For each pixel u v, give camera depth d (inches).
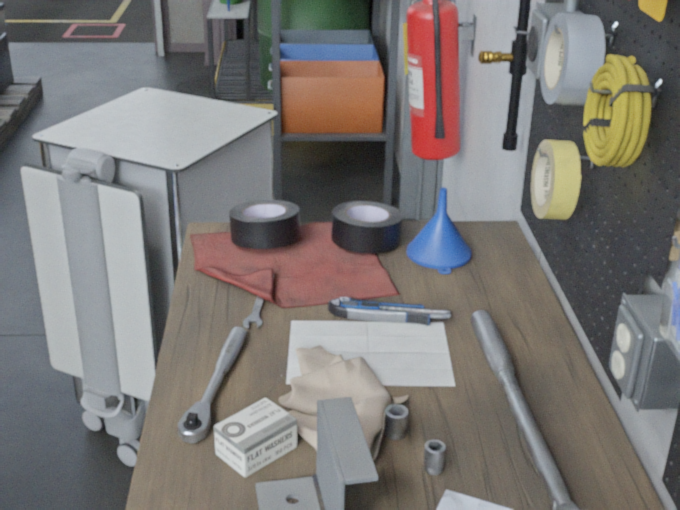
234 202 91.74
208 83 216.14
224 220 90.77
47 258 87.83
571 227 56.99
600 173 51.56
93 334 88.38
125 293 84.91
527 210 67.58
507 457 45.84
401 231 68.15
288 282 61.04
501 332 56.07
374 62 156.17
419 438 47.03
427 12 87.90
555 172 50.61
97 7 282.22
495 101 82.09
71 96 206.01
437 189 112.11
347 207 66.52
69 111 197.07
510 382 49.76
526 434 46.17
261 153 94.44
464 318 57.44
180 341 54.62
